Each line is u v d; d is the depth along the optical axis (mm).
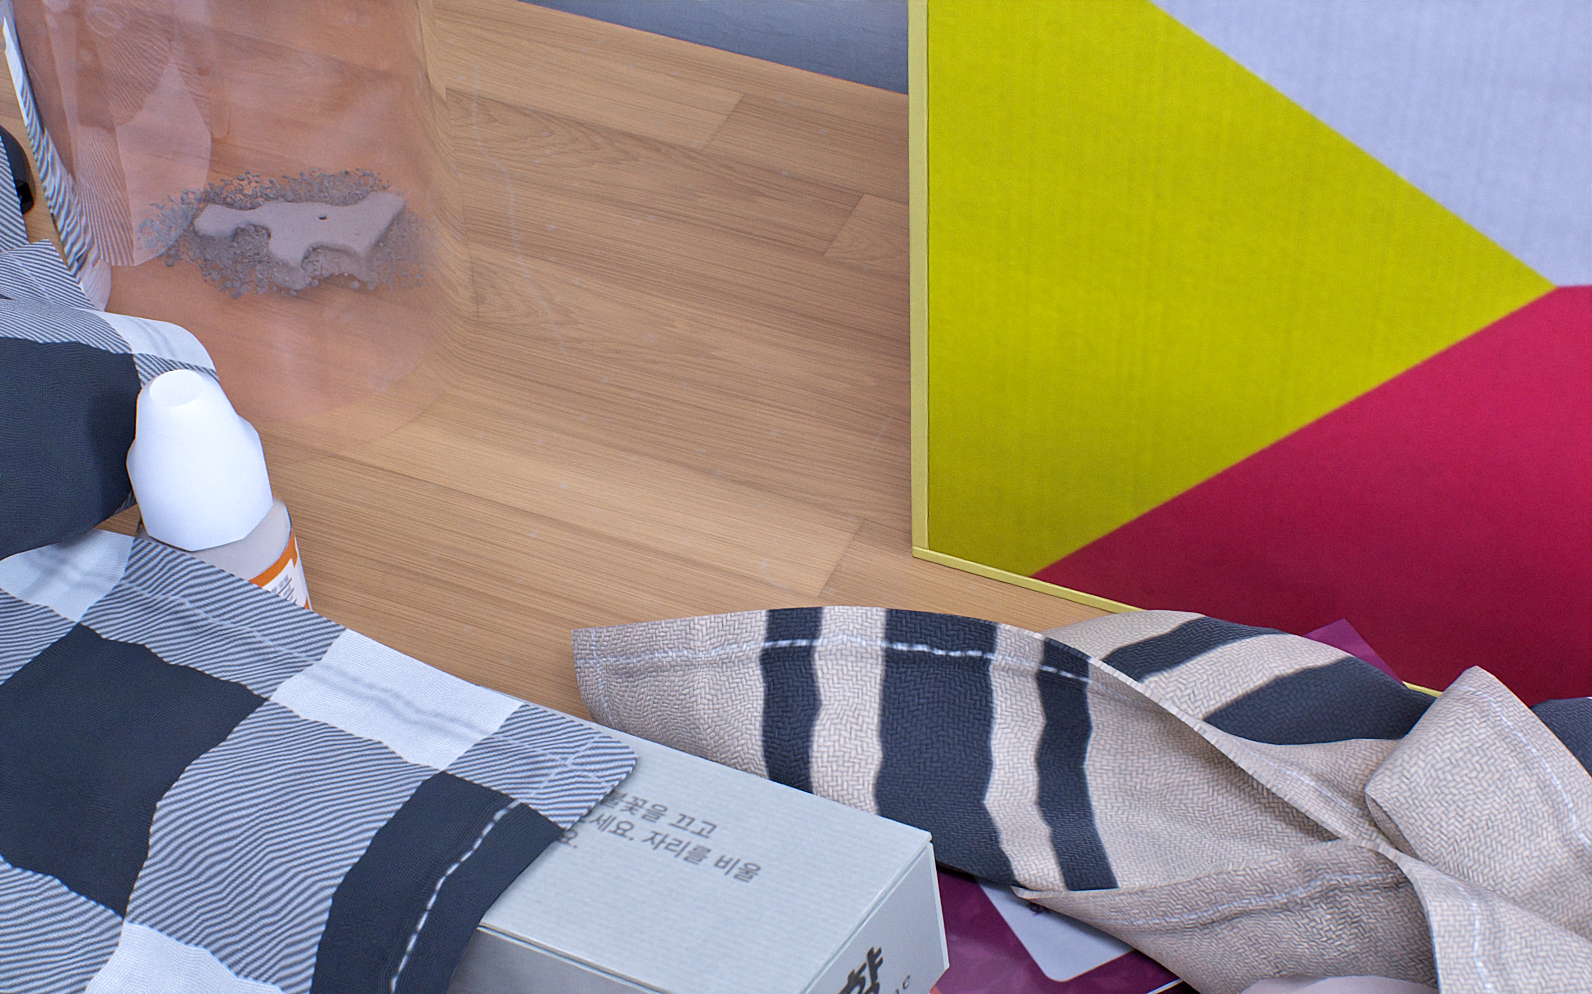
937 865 445
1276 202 429
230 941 422
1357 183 421
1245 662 455
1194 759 447
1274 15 406
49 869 437
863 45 624
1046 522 497
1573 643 469
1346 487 464
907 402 543
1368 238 427
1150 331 457
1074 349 466
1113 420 474
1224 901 402
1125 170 436
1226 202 433
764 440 537
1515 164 408
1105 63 423
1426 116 408
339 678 445
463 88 609
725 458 535
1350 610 483
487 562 519
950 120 442
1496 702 429
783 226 577
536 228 579
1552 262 417
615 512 526
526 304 564
